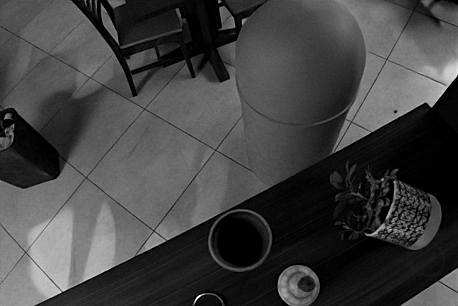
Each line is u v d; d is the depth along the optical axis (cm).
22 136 165.8
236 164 186.0
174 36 181.6
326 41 86.0
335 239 62.5
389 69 198.6
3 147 160.9
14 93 241.1
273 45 89.7
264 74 94.4
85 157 203.8
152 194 185.8
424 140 68.2
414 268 57.6
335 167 68.9
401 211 50.9
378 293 56.8
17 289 172.4
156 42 181.7
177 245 66.8
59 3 284.8
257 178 180.5
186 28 240.6
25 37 270.7
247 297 60.4
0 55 266.0
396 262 58.6
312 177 68.7
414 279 56.7
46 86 238.0
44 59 252.4
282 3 91.1
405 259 58.6
